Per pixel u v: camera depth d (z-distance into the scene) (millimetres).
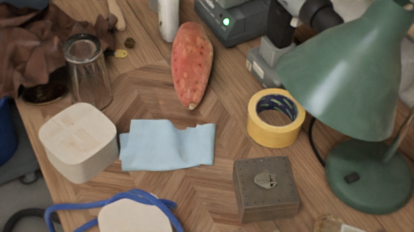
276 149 893
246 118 937
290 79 547
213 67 1021
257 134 885
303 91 534
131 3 1147
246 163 810
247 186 782
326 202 827
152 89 975
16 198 1810
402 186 827
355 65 516
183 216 801
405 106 875
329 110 523
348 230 779
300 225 798
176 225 736
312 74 533
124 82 985
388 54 520
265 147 895
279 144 886
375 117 530
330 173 844
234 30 1017
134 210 742
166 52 1046
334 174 840
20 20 988
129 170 845
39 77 907
